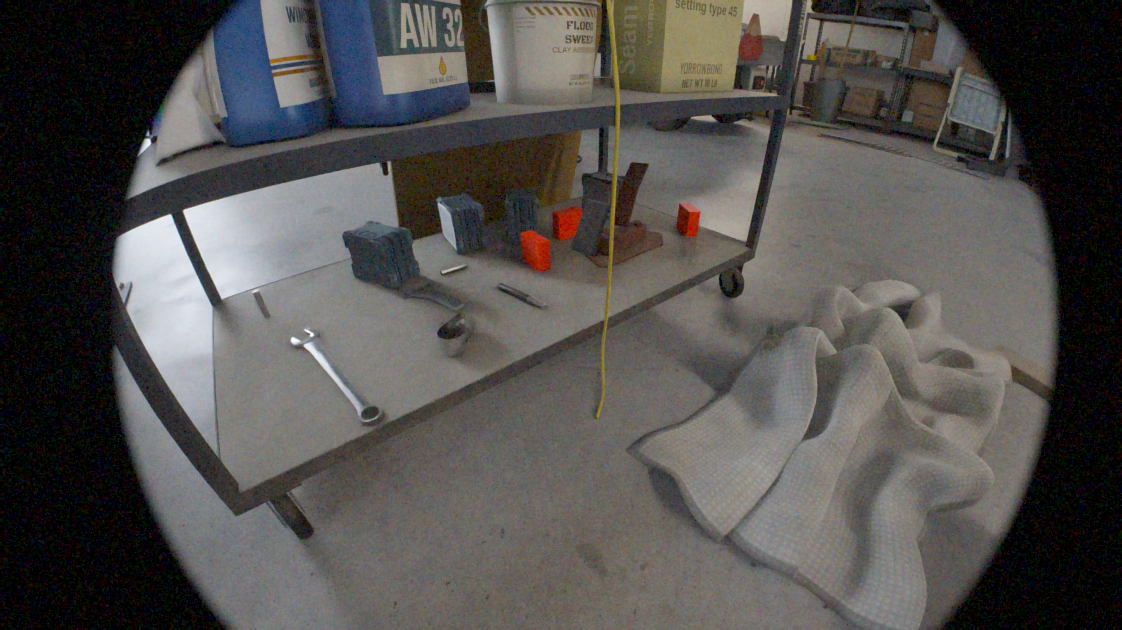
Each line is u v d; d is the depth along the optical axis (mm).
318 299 904
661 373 936
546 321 835
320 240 1572
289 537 595
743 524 622
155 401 379
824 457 663
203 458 440
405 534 616
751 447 725
